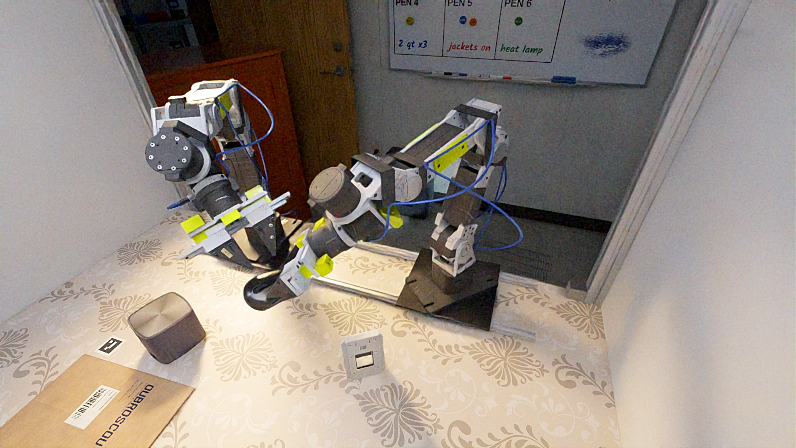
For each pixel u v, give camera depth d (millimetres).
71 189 924
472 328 812
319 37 2126
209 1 2375
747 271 390
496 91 2154
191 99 621
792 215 345
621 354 682
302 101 2431
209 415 659
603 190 2263
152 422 646
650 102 1910
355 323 828
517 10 1876
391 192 530
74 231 949
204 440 623
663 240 603
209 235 560
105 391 695
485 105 652
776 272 350
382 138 2617
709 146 518
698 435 417
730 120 479
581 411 655
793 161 357
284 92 2068
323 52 2170
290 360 751
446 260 808
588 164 2205
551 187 2373
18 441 622
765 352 344
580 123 2090
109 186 1011
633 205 695
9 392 701
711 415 402
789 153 364
